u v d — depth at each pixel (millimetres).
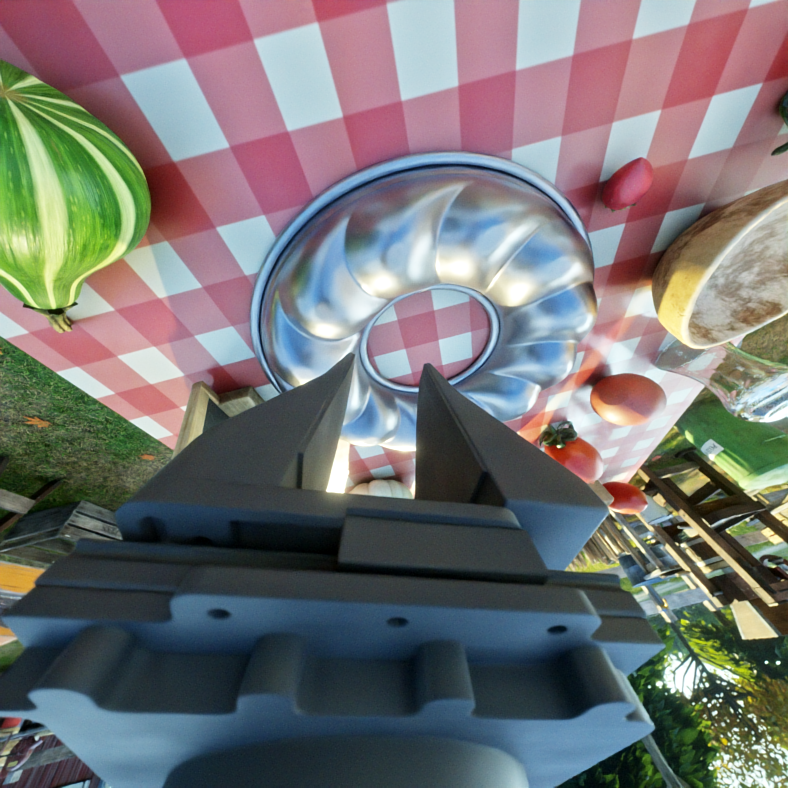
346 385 101
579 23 128
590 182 174
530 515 53
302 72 124
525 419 342
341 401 96
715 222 172
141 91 120
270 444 55
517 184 157
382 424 242
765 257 212
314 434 62
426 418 104
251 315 189
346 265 151
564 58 135
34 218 97
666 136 164
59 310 162
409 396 263
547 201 156
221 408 228
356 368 218
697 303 233
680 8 130
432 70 130
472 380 261
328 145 142
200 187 144
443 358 252
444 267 162
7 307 166
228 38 114
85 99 119
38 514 1674
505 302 195
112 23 107
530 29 127
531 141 155
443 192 139
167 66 116
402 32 121
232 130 132
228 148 136
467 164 152
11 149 86
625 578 8444
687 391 362
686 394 366
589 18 127
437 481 84
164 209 148
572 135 156
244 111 129
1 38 106
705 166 179
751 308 223
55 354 190
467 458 66
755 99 159
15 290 132
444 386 98
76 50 110
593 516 53
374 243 139
